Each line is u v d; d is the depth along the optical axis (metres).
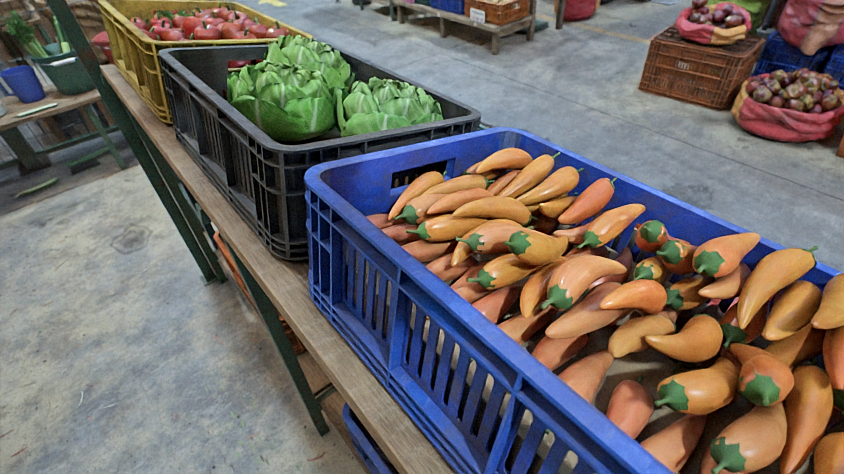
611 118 2.624
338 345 0.507
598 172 0.581
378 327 0.458
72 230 2.166
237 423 1.380
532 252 0.405
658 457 0.316
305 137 0.746
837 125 2.406
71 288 1.869
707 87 2.592
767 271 0.403
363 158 0.526
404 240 0.527
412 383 0.428
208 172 0.781
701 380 0.331
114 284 1.870
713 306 0.478
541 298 0.408
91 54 1.241
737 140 2.362
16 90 2.238
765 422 0.311
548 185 0.545
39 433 1.399
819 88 2.258
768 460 0.295
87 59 1.241
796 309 0.378
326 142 0.553
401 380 0.430
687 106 2.669
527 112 2.747
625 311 0.466
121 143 2.800
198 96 0.699
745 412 0.389
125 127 1.380
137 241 2.069
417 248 0.497
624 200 0.564
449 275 0.482
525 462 0.332
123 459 1.321
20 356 1.626
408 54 3.608
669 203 0.522
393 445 0.415
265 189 0.566
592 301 0.399
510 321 0.416
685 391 0.326
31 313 1.779
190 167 0.816
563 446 0.296
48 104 2.265
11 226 2.224
